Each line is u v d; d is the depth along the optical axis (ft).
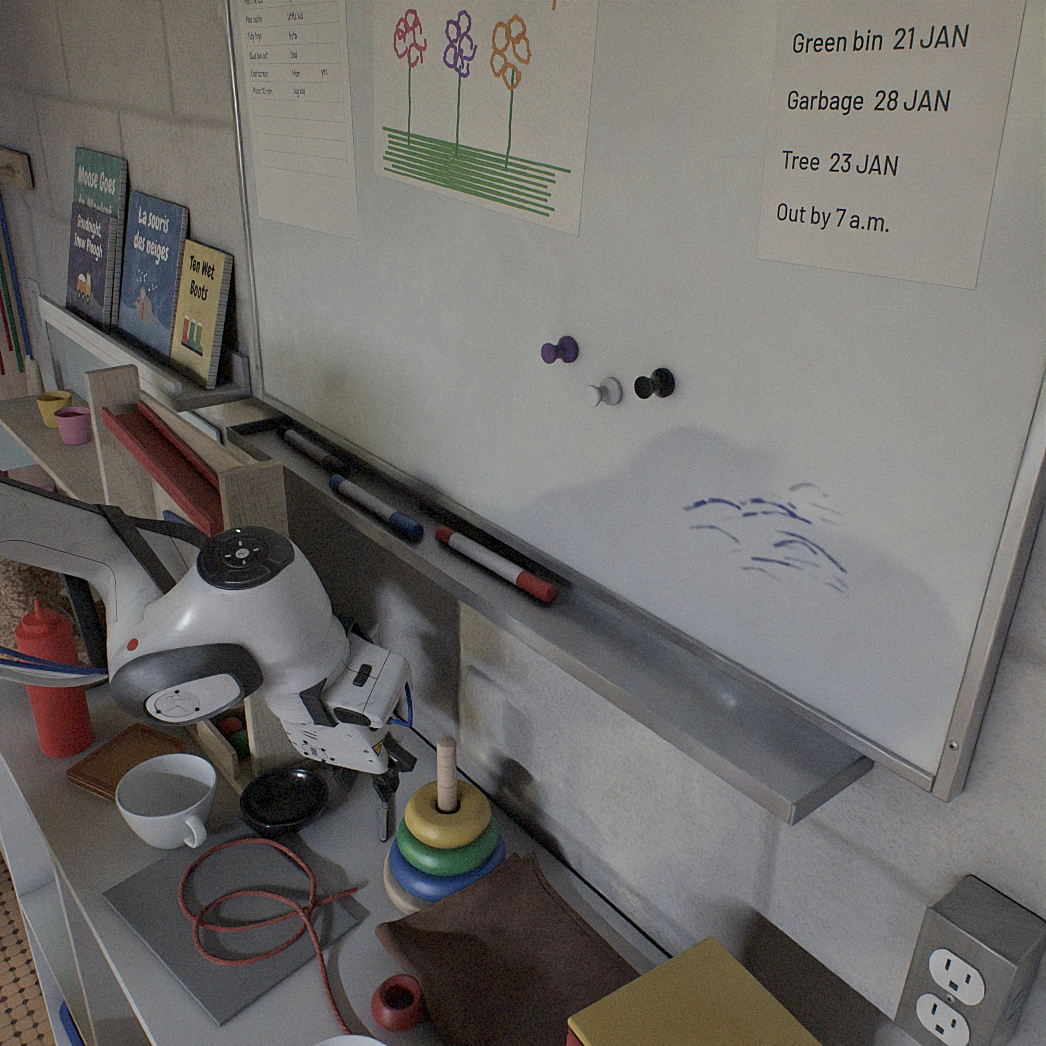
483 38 2.452
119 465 4.027
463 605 3.332
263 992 2.756
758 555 2.198
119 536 2.601
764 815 2.469
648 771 2.786
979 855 2.014
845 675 2.097
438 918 2.928
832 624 2.088
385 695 2.730
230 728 3.608
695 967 2.352
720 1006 2.258
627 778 2.871
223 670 2.468
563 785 3.144
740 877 2.600
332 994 2.770
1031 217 1.572
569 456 2.617
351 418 3.496
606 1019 2.216
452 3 2.507
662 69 2.055
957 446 1.769
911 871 2.159
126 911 2.989
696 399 2.219
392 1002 2.753
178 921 2.961
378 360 3.249
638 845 2.915
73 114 5.055
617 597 2.598
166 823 3.108
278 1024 2.681
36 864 4.609
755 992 2.295
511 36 2.373
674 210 2.128
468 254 2.728
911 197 1.714
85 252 4.953
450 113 2.627
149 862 3.190
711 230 2.065
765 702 2.343
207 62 3.749
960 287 1.690
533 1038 2.632
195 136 4.001
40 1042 5.348
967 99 1.600
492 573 2.895
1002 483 1.722
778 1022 2.226
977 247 1.649
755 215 1.972
